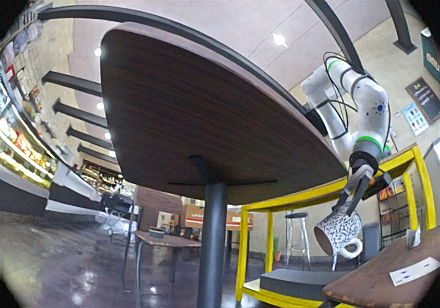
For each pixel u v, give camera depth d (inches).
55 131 89.57
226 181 18.06
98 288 15.28
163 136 10.07
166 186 23.01
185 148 11.45
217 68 5.27
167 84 6.05
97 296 12.27
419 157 5.25
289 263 60.01
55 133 90.43
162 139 10.43
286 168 13.53
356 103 10.35
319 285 14.49
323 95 21.71
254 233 101.09
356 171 9.80
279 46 76.26
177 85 6.13
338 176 14.83
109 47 3.72
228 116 7.93
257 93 6.29
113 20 32.45
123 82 5.66
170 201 46.49
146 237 25.44
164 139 10.42
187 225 77.13
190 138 10.14
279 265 59.13
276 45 76.08
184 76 5.67
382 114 7.22
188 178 18.12
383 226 28.38
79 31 43.89
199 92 6.51
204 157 12.63
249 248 98.99
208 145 10.84
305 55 76.98
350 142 20.65
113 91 6.08
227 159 12.67
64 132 110.36
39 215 23.45
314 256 54.50
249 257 86.24
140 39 3.79
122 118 8.22
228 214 94.71
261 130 8.78
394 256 2.89
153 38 3.86
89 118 100.80
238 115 7.79
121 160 14.78
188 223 77.95
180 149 11.64
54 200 38.21
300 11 46.90
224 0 50.27
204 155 12.30
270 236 38.92
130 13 32.58
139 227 142.96
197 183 19.75
